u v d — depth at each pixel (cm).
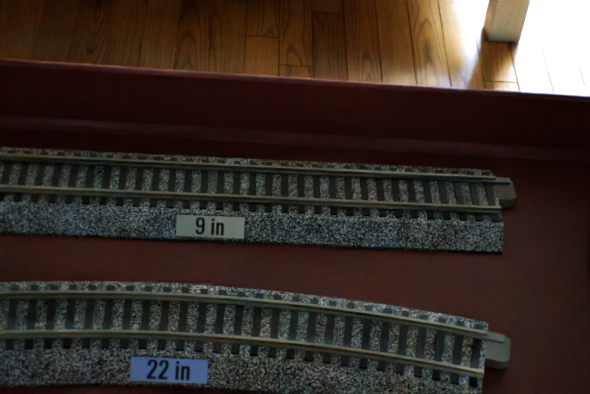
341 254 45.3
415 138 50.0
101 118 49.2
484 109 48.9
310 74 193.4
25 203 44.6
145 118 49.2
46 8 200.4
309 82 48.0
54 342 39.9
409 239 45.7
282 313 41.7
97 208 44.7
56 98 48.4
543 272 45.5
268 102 48.6
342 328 41.4
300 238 45.4
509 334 43.1
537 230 47.2
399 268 45.0
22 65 47.3
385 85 48.2
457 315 43.5
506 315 43.8
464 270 45.2
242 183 46.4
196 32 199.1
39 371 39.6
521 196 48.6
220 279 43.8
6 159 46.1
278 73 193.1
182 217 44.9
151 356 39.9
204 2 205.7
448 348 41.2
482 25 207.7
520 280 45.1
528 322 43.6
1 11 198.6
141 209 44.9
